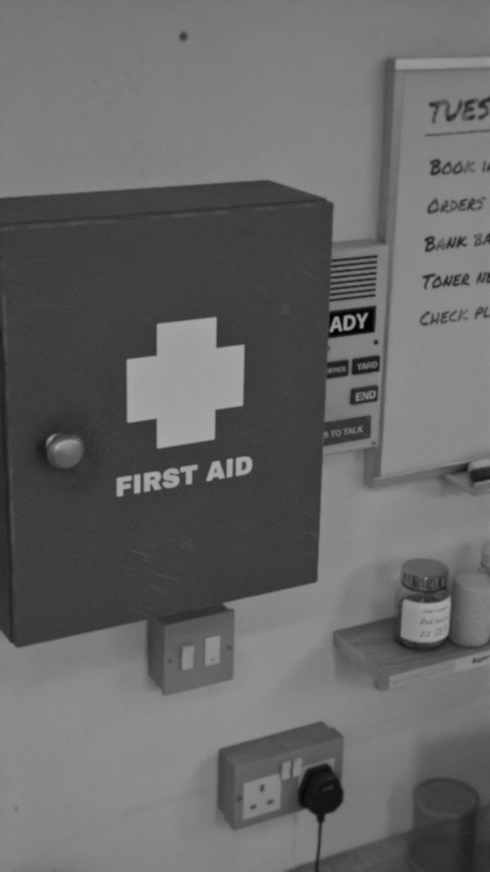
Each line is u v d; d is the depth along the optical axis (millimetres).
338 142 1453
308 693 1671
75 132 1315
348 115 1449
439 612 1596
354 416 1525
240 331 1315
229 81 1373
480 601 1603
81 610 1328
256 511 1388
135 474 1309
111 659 1521
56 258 1204
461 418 1633
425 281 1546
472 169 1529
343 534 1620
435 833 1817
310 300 1341
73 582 1314
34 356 1223
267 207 1289
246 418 1348
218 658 1529
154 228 1239
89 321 1238
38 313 1212
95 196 1315
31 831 1542
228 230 1275
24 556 1281
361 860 1761
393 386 1571
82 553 1309
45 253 1198
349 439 1527
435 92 1475
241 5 1354
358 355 1502
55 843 1563
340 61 1425
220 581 1394
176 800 1626
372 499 1624
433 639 1605
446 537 1698
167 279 1261
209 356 1307
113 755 1563
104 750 1555
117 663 1526
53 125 1303
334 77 1427
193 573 1376
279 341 1339
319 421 1391
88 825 1577
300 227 1310
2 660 1457
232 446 1351
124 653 1527
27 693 1484
